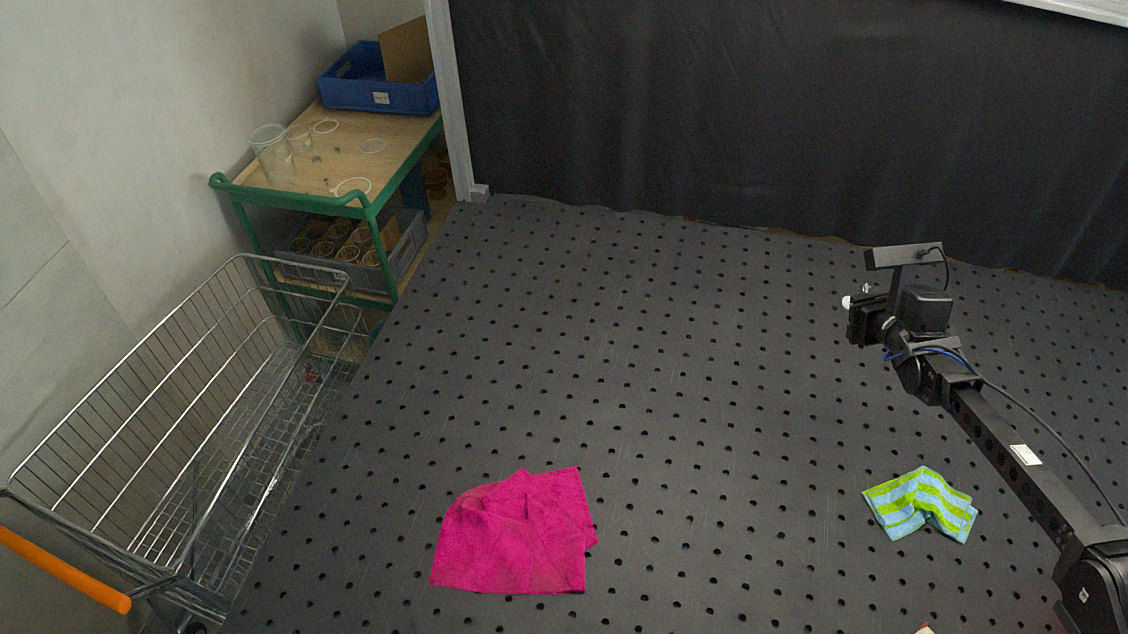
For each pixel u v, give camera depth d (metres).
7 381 1.119
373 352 1.309
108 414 1.420
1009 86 1.140
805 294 1.391
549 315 1.369
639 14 1.243
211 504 1.043
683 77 1.319
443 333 1.341
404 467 1.121
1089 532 0.478
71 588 1.322
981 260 1.429
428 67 2.061
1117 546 0.457
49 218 1.182
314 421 2.244
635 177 1.538
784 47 1.218
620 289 1.417
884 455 1.104
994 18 1.052
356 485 1.096
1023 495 0.588
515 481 1.096
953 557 0.960
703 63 1.291
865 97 1.248
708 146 1.426
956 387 0.746
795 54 1.225
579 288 1.423
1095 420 1.129
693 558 0.991
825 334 1.309
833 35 1.180
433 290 1.431
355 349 2.282
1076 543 0.479
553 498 1.072
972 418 0.696
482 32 1.355
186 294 1.735
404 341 1.328
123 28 1.337
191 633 1.606
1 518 1.124
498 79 1.432
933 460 1.090
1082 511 0.524
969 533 0.986
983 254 1.416
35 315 1.174
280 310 2.201
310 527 1.039
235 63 1.751
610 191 1.580
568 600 0.951
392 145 1.884
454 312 1.382
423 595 0.959
